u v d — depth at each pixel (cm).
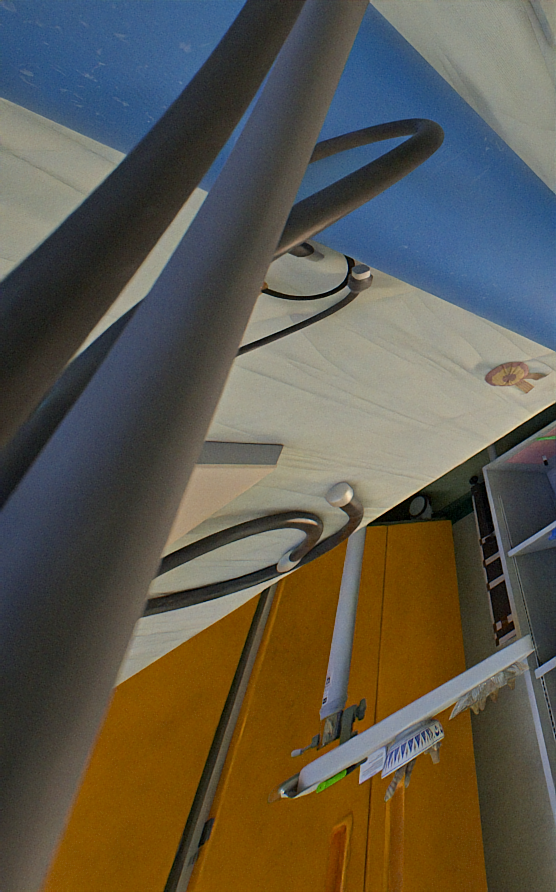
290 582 113.3
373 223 14.8
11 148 13.7
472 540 193.6
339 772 70.0
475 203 16.2
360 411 31.7
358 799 88.6
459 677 79.3
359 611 120.2
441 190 15.0
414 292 25.9
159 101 10.0
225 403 25.2
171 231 17.5
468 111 16.8
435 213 15.4
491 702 139.4
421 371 31.7
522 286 20.5
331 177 12.8
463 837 96.0
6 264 15.8
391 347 28.4
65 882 60.0
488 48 18.2
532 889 103.9
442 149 14.6
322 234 15.5
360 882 79.6
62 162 14.5
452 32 17.2
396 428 35.5
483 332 31.9
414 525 161.3
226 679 89.0
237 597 44.0
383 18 14.3
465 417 39.6
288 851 76.4
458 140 15.3
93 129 11.0
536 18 18.3
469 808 101.2
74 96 9.7
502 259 18.6
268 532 37.8
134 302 18.8
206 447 26.1
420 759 102.1
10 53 8.8
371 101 12.4
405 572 141.6
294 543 41.4
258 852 74.0
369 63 12.4
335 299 23.6
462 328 30.4
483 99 19.6
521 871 107.1
